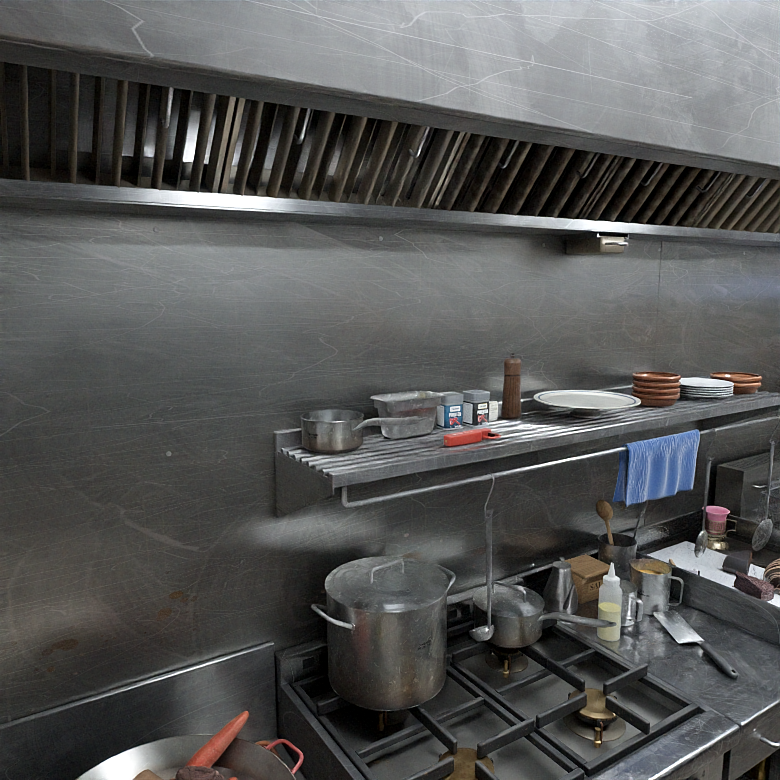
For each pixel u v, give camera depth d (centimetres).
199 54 43.6
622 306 213.7
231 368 146.0
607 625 158.1
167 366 138.4
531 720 140.4
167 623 145.9
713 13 71.4
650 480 184.2
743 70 75.6
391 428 155.6
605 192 173.8
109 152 126.2
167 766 131.0
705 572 216.1
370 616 139.0
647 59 66.8
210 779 119.9
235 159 139.2
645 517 235.5
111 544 137.2
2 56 41.4
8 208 119.5
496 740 134.9
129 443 136.4
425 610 141.3
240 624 155.5
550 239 192.7
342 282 157.9
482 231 178.5
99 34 40.4
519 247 186.6
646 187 178.9
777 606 176.0
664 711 156.2
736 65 74.8
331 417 155.8
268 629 159.7
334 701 148.0
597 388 212.5
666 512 242.0
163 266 135.3
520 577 201.5
